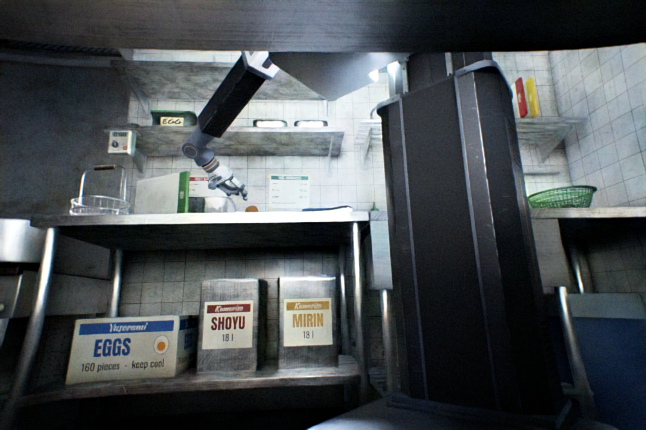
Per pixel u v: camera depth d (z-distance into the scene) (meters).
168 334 1.390
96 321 1.382
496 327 0.666
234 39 0.242
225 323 1.456
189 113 1.863
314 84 0.967
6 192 1.957
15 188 1.964
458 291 0.715
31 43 2.148
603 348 1.453
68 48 2.135
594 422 0.675
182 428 1.544
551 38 0.252
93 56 2.100
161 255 1.918
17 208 1.940
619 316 1.450
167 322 1.399
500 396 0.645
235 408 1.763
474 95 0.763
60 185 1.978
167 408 1.751
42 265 1.328
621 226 1.614
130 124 1.892
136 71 1.880
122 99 2.110
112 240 1.632
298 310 1.467
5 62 2.124
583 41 0.271
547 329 0.720
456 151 0.765
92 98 2.103
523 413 0.623
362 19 0.228
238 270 1.917
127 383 1.277
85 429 1.632
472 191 0.731
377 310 1.902
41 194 1.962
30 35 0.254
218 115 1.150
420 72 0.864
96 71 2.142
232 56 2.211
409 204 0.807
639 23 0.249
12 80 2.103
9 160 1.997
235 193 1.374
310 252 1.956
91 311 1.712
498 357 0.656
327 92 1.004
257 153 2.032
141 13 0.221
